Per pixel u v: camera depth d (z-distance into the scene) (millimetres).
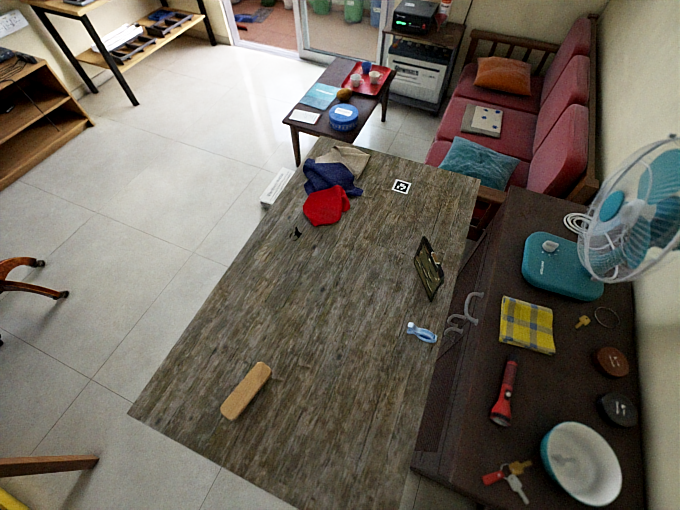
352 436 781
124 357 1668
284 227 1125
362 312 954
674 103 1021
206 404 820
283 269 1034
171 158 2488
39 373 1626
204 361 878
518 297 881
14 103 2415
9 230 2114
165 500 1349
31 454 1438
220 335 917
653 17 1370
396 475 739
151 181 2355
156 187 2322
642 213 670
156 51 3383
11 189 2313
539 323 833
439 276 869
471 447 690
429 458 912
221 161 2469
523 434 704
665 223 662
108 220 2158
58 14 2344
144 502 1345
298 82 3061
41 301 1840
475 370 777
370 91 2245
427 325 932
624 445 692
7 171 2303
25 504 1342
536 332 820
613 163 1260
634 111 1245
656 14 1354
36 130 2553
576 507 635
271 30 3636
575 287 857
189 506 1338
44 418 1516
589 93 1591
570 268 889
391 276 1020
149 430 1488
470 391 751
